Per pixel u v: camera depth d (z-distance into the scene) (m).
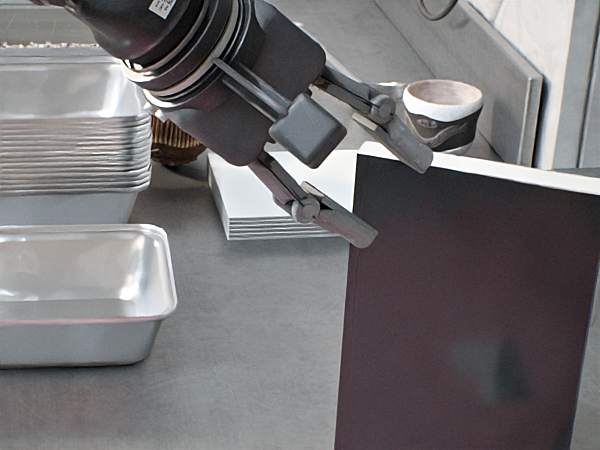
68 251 1.080
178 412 0.951
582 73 1.272
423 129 1.342
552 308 0.813
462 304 0.832
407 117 1.354
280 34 0.671
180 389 0.976
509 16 1.406
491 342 0.835
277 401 0.969
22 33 1.742
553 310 0.814
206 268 1.141
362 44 1.681
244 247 1.179
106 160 1.136
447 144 1.343
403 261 0.834
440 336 0.845
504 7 1.419
